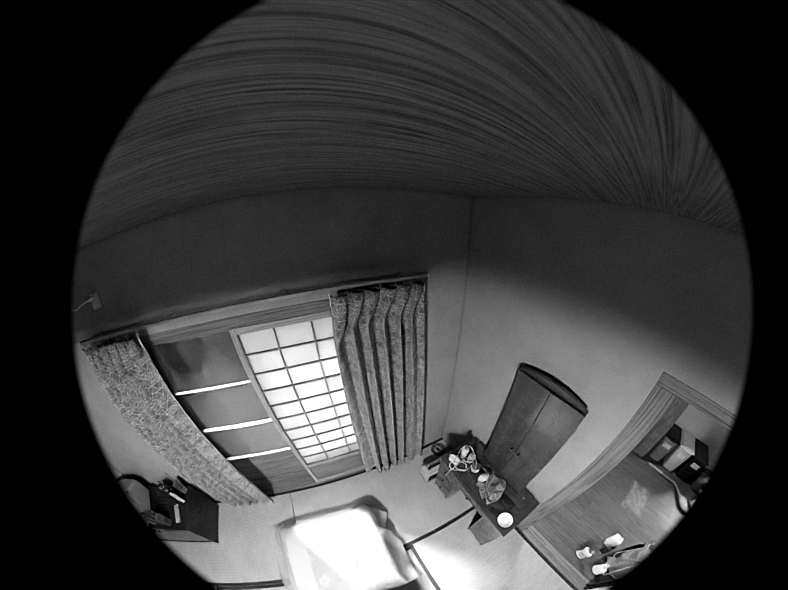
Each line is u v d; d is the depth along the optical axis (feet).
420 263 4.041
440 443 6.970
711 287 0.839
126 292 1.499
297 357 3.635
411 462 6.250
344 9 0.164
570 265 2.542
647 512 2.355
